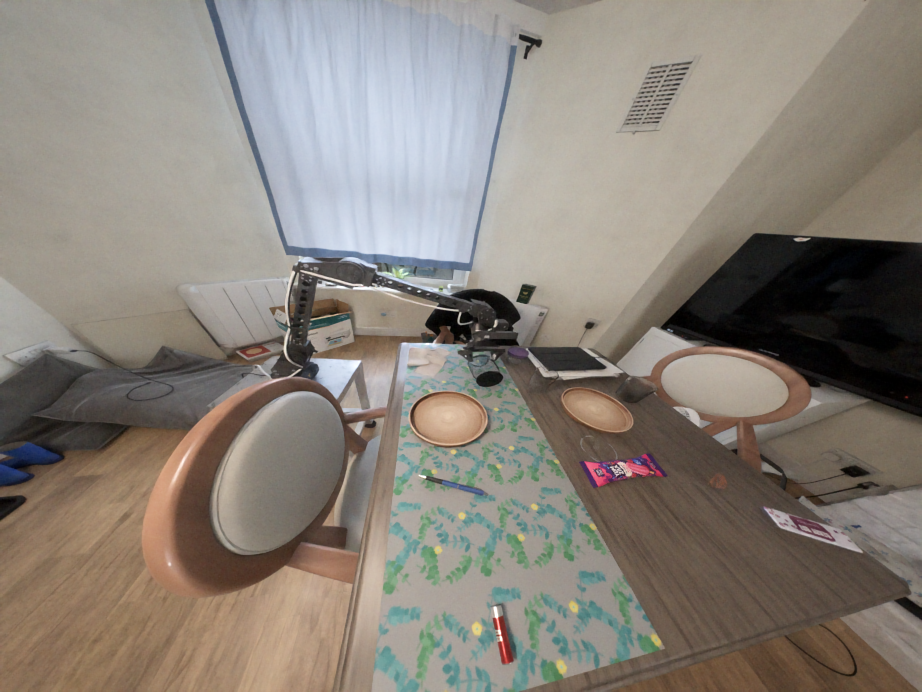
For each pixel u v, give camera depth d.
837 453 1.155
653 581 0.345
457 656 0.263
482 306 0.694
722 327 1.178
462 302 0.668
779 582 0.363
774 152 0.981
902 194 1.030
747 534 0.421
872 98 0.897
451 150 1.275
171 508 0.254
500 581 0.324
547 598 0.314
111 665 0.558
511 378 0.778
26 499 0.817
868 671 0.697
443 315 1.168
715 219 1.160
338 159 1.259
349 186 1.334
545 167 1.347
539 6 1.021
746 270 1.074
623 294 1.474
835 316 0.898
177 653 0.583
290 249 1.509
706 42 0.888
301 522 0.400
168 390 1.132
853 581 0.376
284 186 1.272
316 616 0.663
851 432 1.138
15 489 0.839
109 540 0.750
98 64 0.847
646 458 0.520
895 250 0.779
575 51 1.067
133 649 0.581
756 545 0.407
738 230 1.226
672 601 0.328
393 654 0.259
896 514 0.890
